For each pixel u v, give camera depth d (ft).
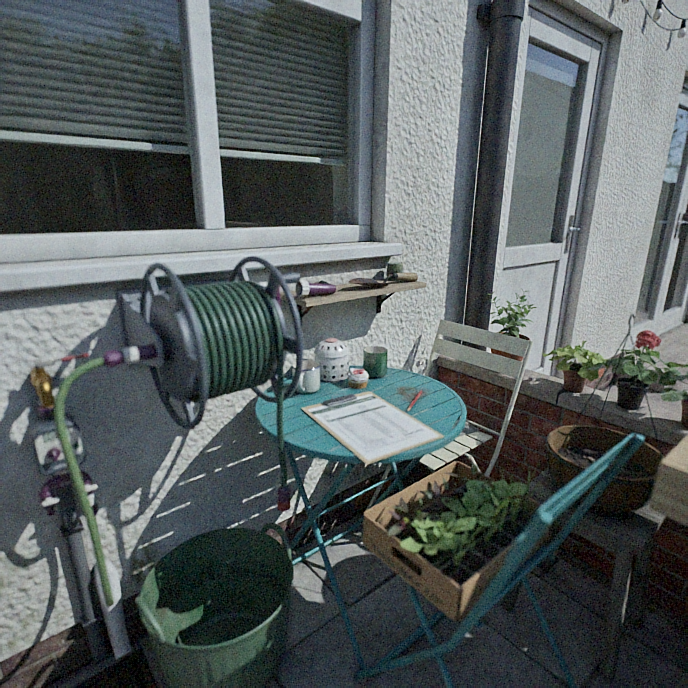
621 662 4.223
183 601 4.356
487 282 6.212
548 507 2.367
